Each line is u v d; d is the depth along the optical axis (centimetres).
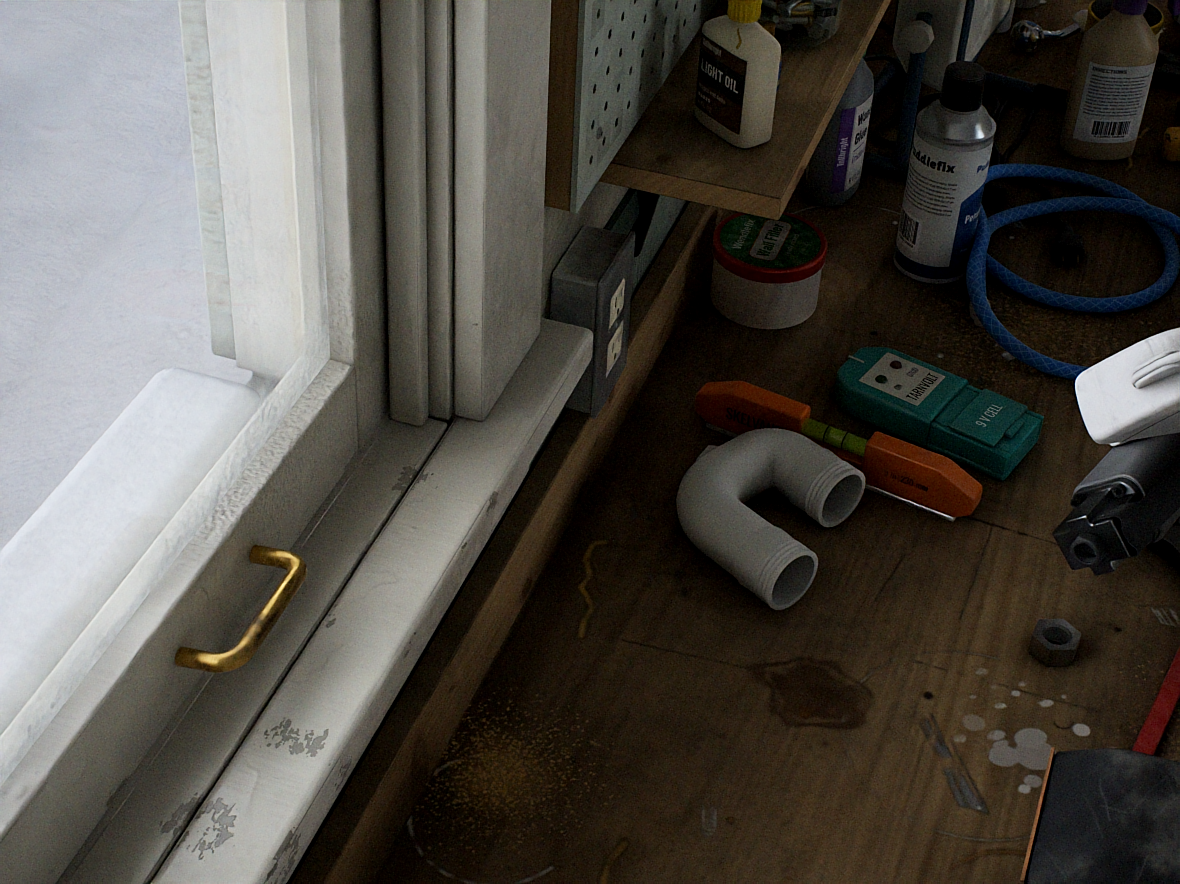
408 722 118.8
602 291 130.2
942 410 152.2
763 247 162.7
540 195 117.3
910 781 126.1
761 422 150.2
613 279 132.0
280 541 106.0
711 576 140.2
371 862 116.7
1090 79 182.4
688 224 163.0
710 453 144.4
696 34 146.4
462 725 128.2
